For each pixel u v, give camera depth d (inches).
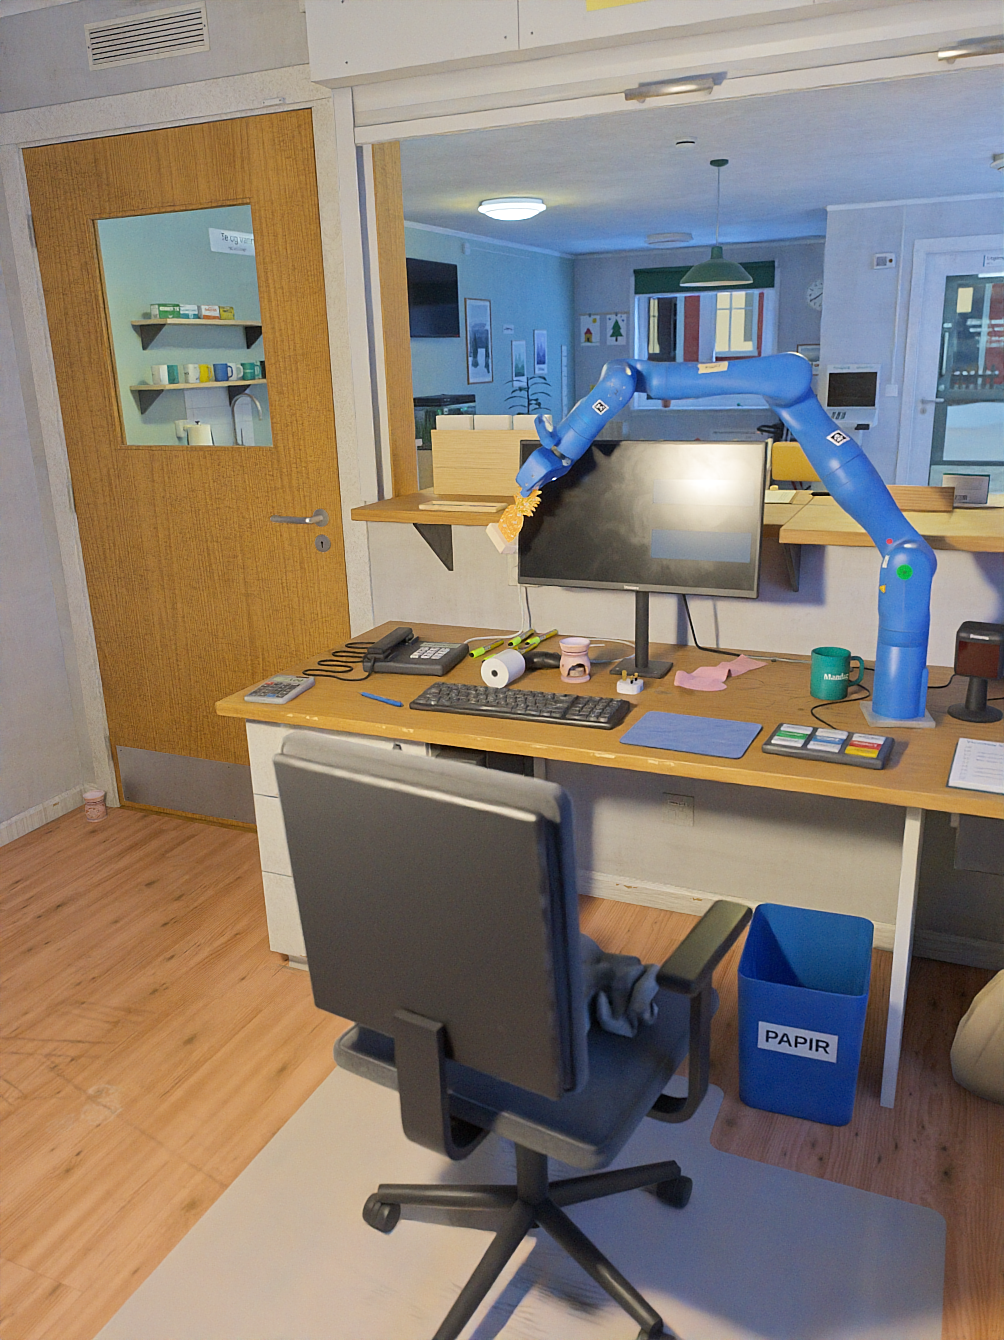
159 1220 72.47
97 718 136.85
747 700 85.32
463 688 87.47
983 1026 79.96
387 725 82.29
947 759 72.08
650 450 86.27
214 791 132.51
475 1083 57.81
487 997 50.38
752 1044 79.42
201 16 103.83
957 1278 66.14
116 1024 94.17
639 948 103.66
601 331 433.08
